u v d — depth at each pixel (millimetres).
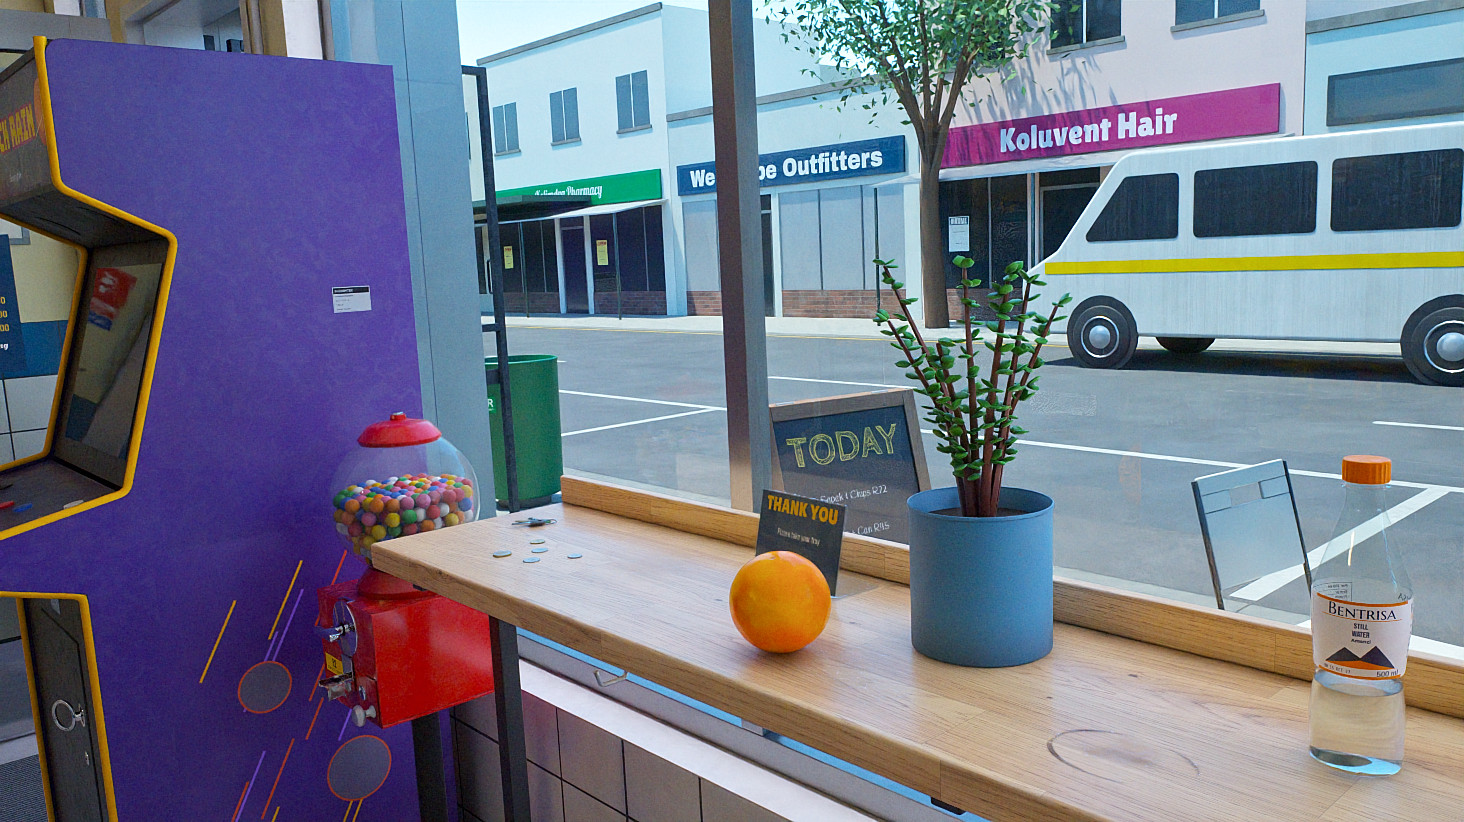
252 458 1923
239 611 1928
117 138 1745
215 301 1862
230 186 1863
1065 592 1164
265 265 1912
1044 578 1067
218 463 1886
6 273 3242
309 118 1942
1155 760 857
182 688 1875
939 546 1060
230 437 1895
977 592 1048
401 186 2066
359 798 2106
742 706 1050
